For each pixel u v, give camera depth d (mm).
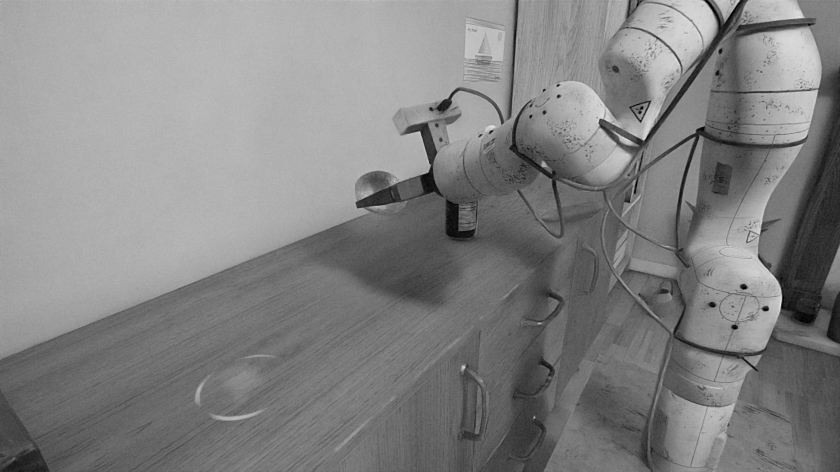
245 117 761
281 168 846
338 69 904
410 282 720
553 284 915
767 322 474
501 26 1397
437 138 536
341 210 1003
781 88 400
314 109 877
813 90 404
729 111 433
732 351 495
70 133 565
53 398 476
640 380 780
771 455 625
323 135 911
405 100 1099
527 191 1201
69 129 563
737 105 425
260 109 781
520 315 789
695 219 528
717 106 445
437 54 1162
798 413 1399
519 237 894
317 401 471
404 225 967
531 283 798
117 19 578
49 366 527
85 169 587
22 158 531
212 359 539
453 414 645
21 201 539
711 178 484
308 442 420
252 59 747
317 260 804
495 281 719
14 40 500
